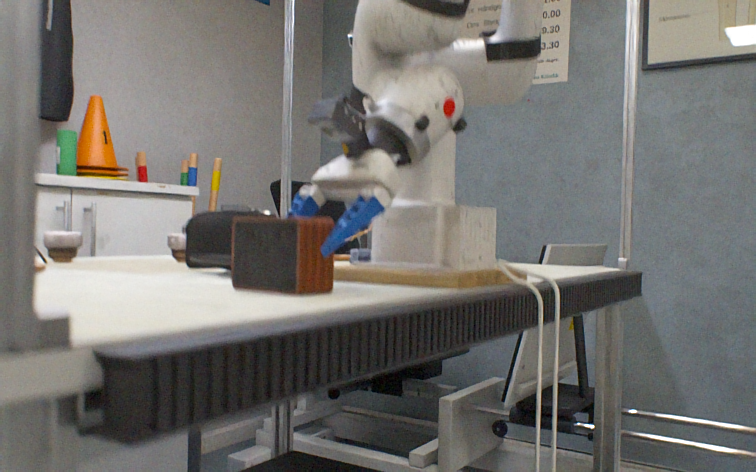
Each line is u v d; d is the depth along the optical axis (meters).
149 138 2.261
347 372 0.506
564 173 2.413
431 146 0.750
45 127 1.966
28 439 0.342
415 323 0.581
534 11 0.804
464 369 2.626
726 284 2.137
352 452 2.154
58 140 1.702
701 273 2.175
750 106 2.100
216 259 0.877
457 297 0.697
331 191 0.741
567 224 2.408
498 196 2.548
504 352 2.537
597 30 2.350
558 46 2.422
